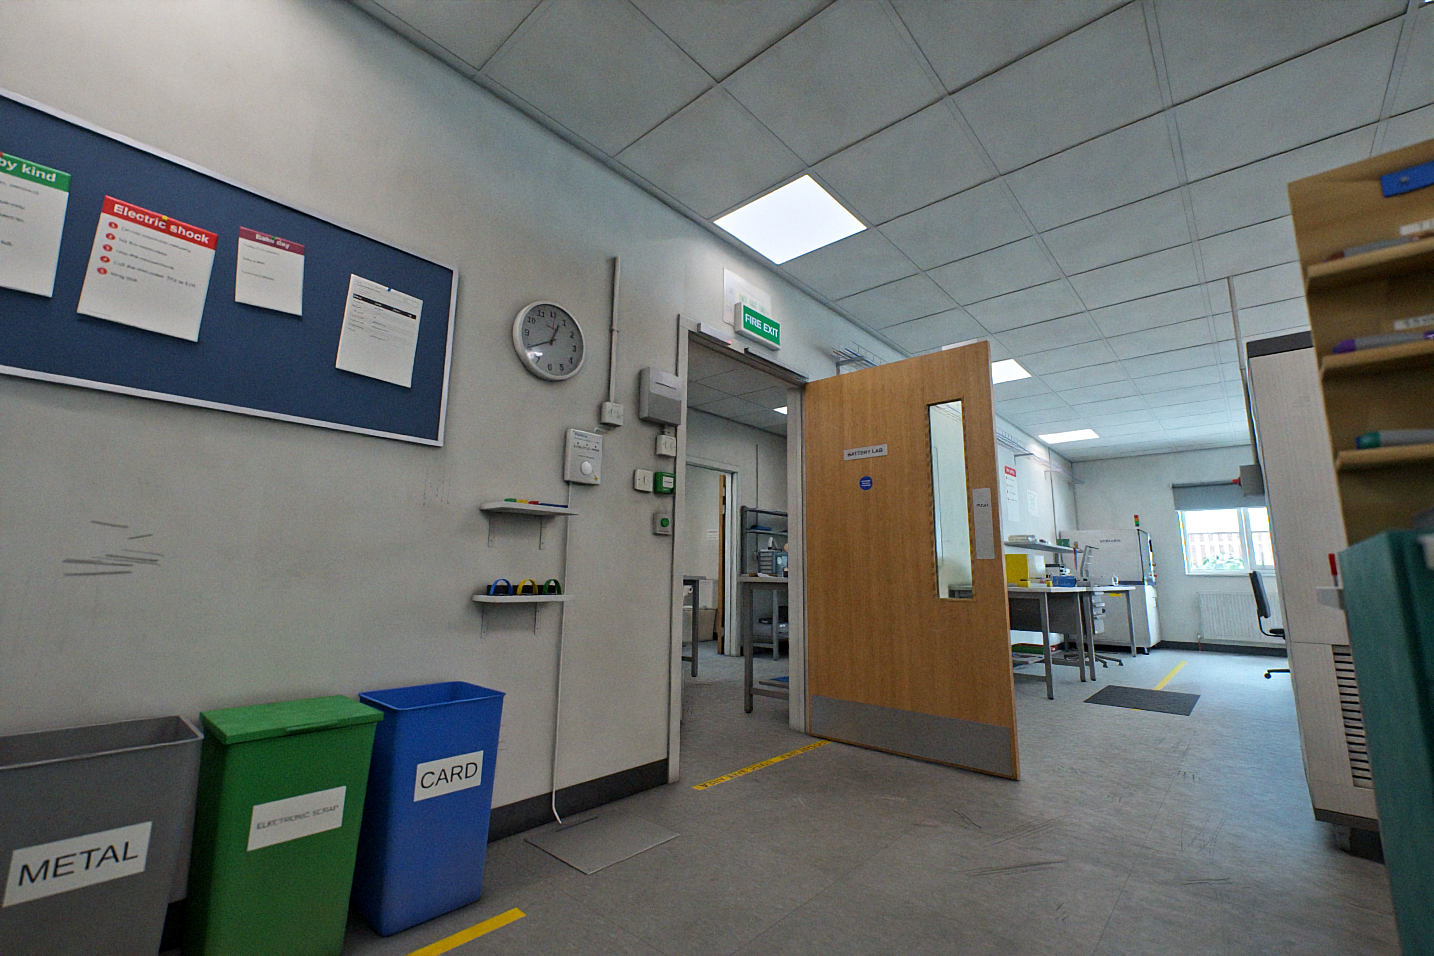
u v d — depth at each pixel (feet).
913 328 14.025
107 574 4.456
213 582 4.901
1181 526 26.536
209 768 4.350
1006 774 8.605
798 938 4.748
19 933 3.325
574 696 7.303
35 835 3.393
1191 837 6.740
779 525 24.052
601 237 8.398
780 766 9.045
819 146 8.144
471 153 7.039
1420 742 1.593
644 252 8.999
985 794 7.994
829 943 4.689
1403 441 2.503
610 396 8.153
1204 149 8.096
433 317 6.455
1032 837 6.678
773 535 23.682
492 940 4.663
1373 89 7.076
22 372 4.208
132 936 3.648
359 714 4.663
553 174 7.893
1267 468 7.115
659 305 9.119
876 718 9.997
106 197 4.636
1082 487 29.020
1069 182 8.802
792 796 7.817
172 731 4.517
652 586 8.422
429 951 4.514
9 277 4.217
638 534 8.331
